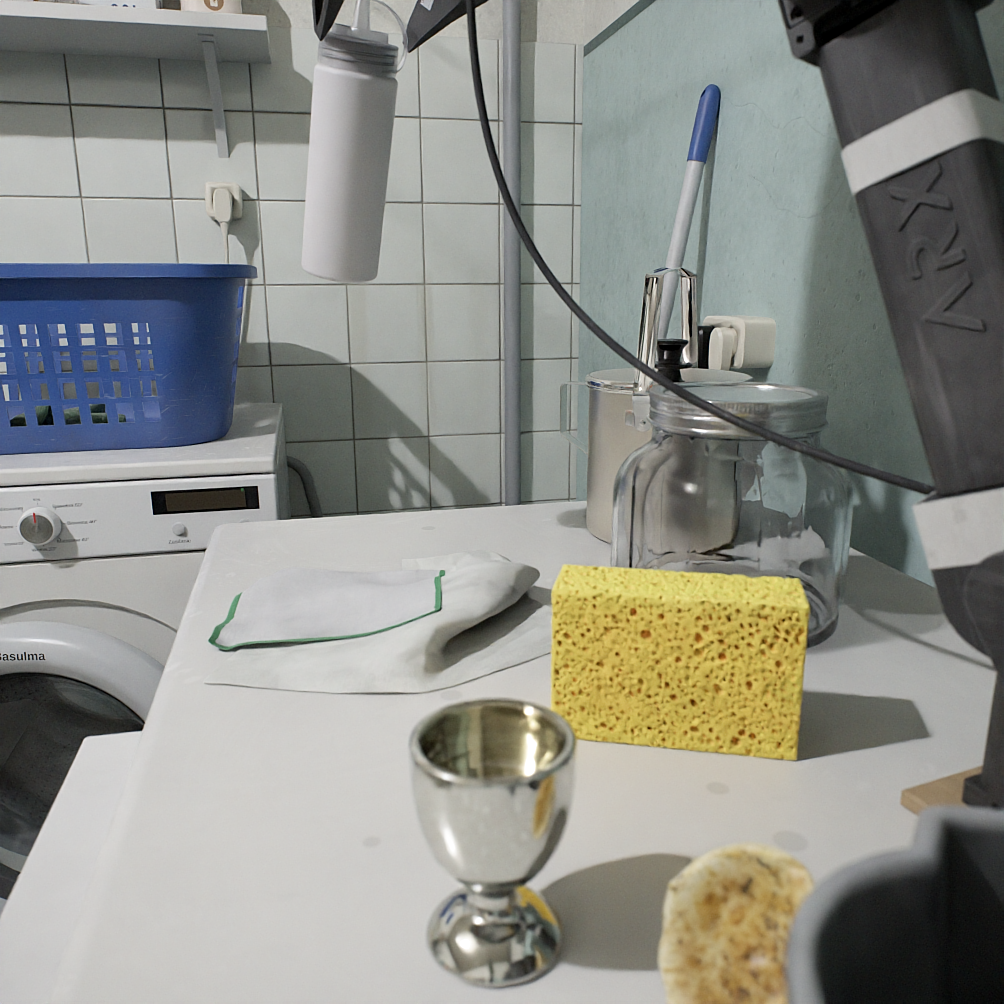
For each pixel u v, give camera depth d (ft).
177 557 3.768
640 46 4.578
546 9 5.362
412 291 5.573
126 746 1.529
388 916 1.029
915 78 1.041
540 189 5.601
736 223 3.693
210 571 2.264
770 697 1.338
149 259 5.176
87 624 3.779
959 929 0.699
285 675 1.652
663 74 4.319
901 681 1.627
